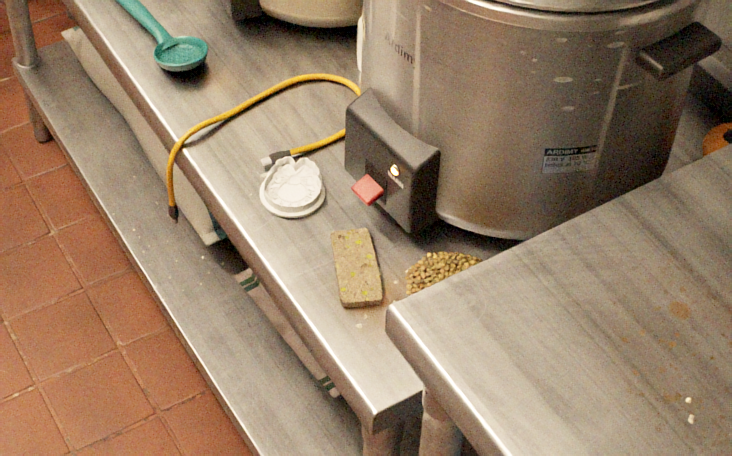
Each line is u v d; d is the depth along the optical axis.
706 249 1.134
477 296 1.092
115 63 1.591
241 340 1.911
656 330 1.069
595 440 0.992
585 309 1.084
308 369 1.876
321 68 1.574
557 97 1.191
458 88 1.217
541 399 1.018
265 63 1.579
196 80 1.555
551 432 0.996
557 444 0.989
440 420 1.148
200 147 1.474
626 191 1.329
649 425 1.002
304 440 1.790
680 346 1.057
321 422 1.812
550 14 1.122
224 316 1.942
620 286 1.102
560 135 1.228
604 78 1.180
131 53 1.590
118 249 2.300
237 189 1.427
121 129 2.226
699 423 1.004
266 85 1.550
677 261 1.123
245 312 1.948
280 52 1.594
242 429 1.807
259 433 1.797
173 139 1.486
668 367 1.042
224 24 1.632
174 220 1.546
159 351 2.143
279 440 1.789
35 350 2.138
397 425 1.312
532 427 1.000
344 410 1.827
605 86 1.188
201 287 1.980
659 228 1.151
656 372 1.038
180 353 2.141
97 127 2.228
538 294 1.095
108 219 2.089
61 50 2.375
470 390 1.025
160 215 2.084
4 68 2.647
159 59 1.566
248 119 1.507
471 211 1.326
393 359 1.268
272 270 1.347
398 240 1.379
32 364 2.118
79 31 2.281
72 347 2.145
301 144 1.479
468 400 1.018
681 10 1.164
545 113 1.207
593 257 1.125
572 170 1.266
